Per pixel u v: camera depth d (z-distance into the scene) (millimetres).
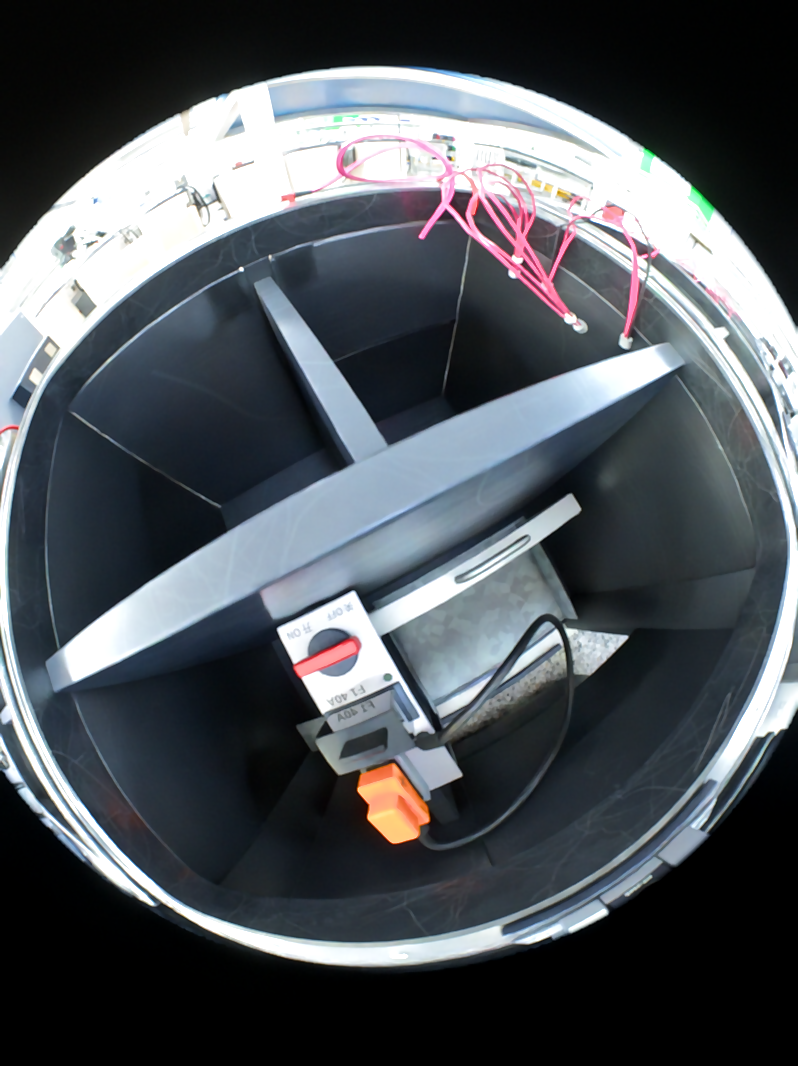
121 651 65
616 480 221
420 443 78
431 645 380
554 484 325
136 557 201
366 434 119
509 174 2863
